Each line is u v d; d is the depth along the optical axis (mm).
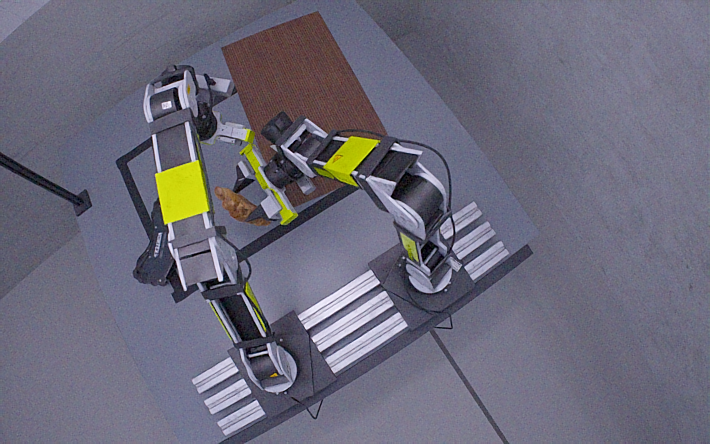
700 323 1209
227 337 918
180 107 553
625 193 1371
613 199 1458
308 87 1076
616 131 1254
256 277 954
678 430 1566
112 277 947
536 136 1735
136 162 1025
